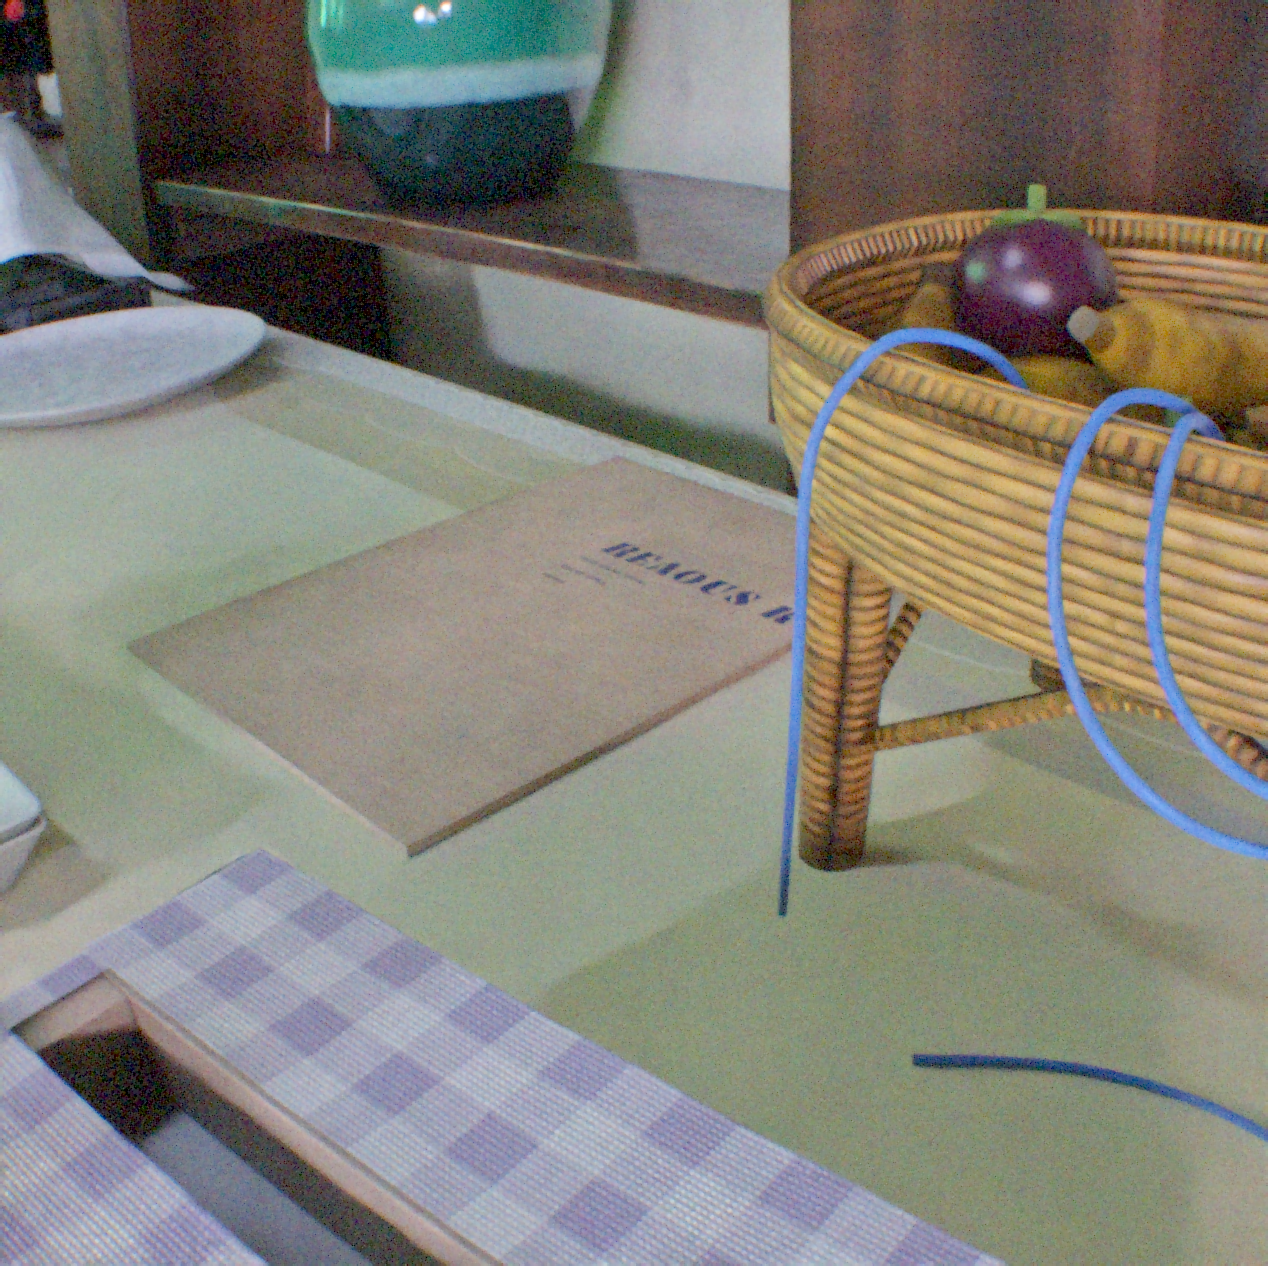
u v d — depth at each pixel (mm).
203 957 279
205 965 276
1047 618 305
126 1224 216
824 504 367
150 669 582
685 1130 233
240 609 618
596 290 879
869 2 635
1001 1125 342
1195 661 280
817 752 422
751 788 485
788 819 376
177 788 500
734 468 1228
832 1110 352
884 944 409
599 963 408
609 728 516
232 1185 261
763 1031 379
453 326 1478
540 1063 249
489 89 977
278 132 1391
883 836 457
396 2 941
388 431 835
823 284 425
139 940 283
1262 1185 315
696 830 465
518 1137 233
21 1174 226
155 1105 281
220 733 533
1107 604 289
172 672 569
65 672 583
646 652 566
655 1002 392
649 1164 227
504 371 1436
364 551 668
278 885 299
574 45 994
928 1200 323
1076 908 417
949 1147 337
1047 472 287
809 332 344
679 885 439
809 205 711
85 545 706
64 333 1054
